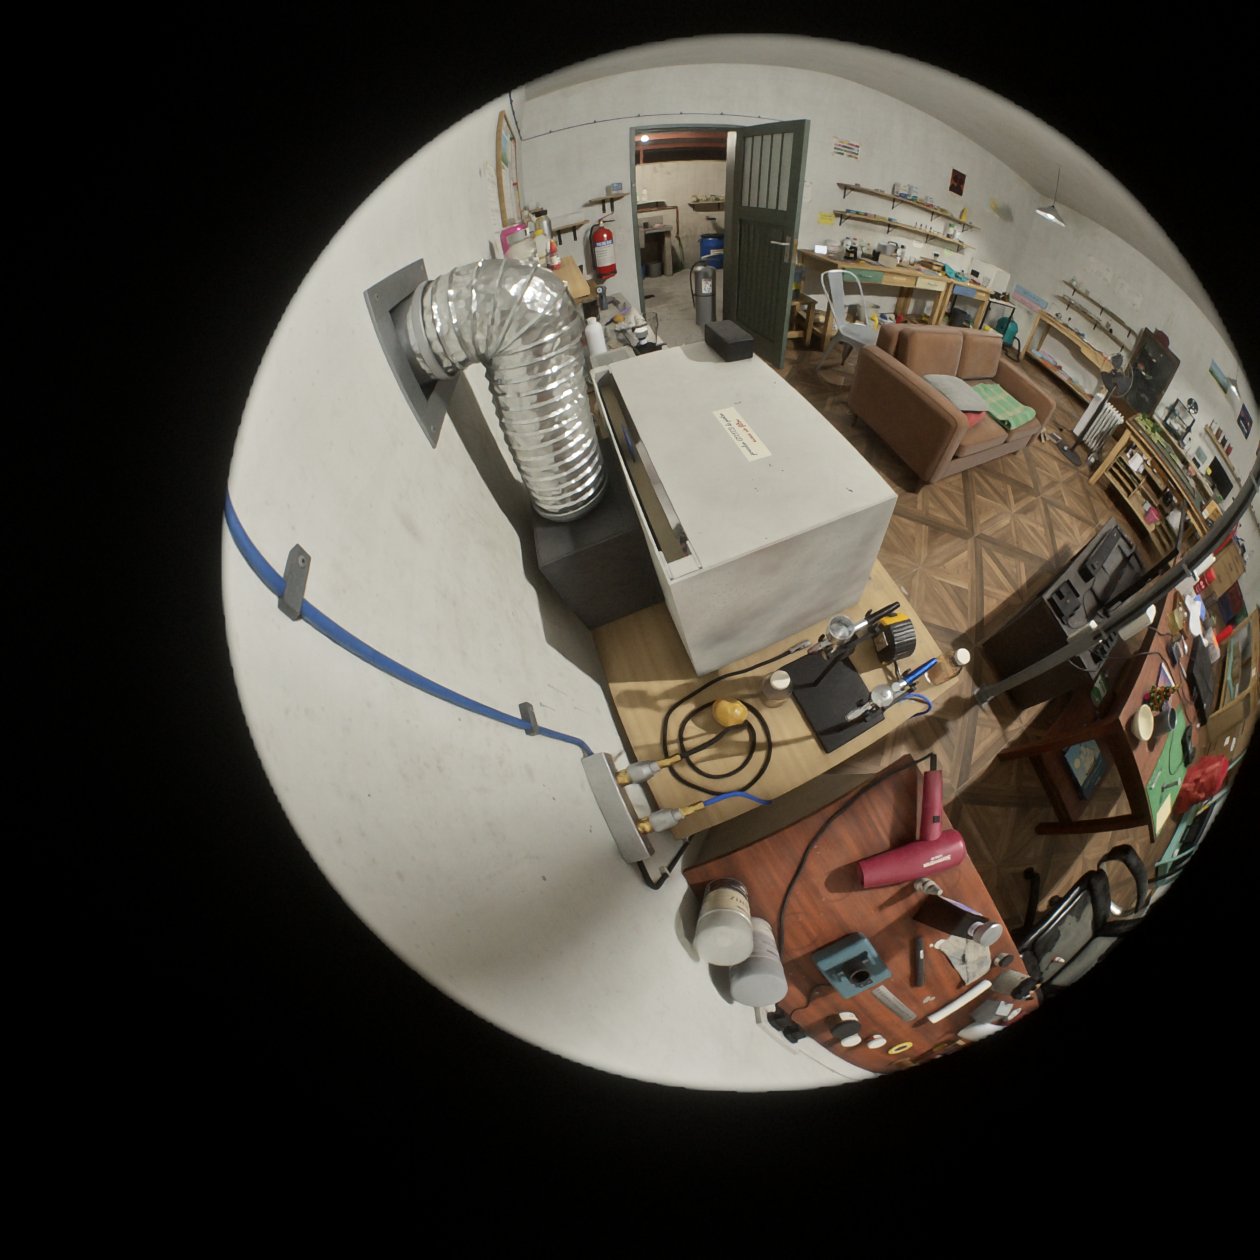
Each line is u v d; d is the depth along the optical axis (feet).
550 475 1.204
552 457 1.148
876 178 6.151
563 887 0.525
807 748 1.802
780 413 1.543
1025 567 5.744
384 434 0.496
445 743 0.459
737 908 1.002
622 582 1.674
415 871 0.199
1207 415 4.640
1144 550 3.192
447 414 0.887
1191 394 5.165
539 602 1.463
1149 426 5.789
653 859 1.187
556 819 0.710
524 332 0.752
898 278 7.952
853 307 10.431
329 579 0.283
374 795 0.219
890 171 5.925
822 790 2.344
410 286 0.516
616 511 1.481
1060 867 2.749
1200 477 5.540
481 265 0.577
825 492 1.298
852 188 6.415
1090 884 1.576
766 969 0.736
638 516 1.408
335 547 0.309
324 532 0.282
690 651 1.587
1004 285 9.872
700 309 9.671
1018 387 6.509
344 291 0.209
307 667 0.188
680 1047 0.232
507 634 0.989
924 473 5.855
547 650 1.325
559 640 1.552
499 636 0.923
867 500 1.290
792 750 1.795
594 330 3.309
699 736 1.815
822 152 5.186
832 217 7.230
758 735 1.834
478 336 0.684
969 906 1.197
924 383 5.205
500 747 0.653
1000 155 4.342
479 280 0.581
